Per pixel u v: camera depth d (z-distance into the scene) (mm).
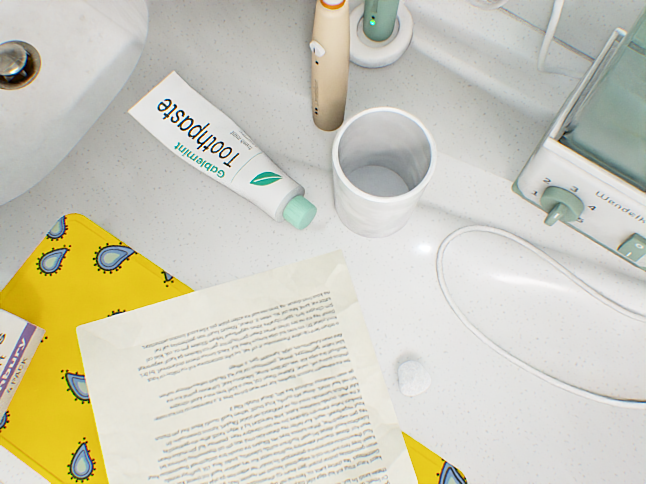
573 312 555
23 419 526
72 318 548
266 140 593
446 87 608
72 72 797
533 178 533
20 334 506
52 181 581
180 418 527
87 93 789
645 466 523
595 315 555
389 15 571
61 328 546
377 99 605
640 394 538
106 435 523
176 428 525
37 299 552
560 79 612
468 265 565
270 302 554
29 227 570
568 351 547
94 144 590
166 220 573
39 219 572
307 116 599
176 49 616
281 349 542
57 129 777
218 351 541
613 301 558
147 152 589
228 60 613
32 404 530
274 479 516
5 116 782
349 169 571
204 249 566
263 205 550
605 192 490
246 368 538
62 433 524
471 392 537
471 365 543
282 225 572
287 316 551
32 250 564
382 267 564
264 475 517
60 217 572
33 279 556
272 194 544
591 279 563
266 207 549
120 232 569
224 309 551
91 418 527
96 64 799
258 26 623
